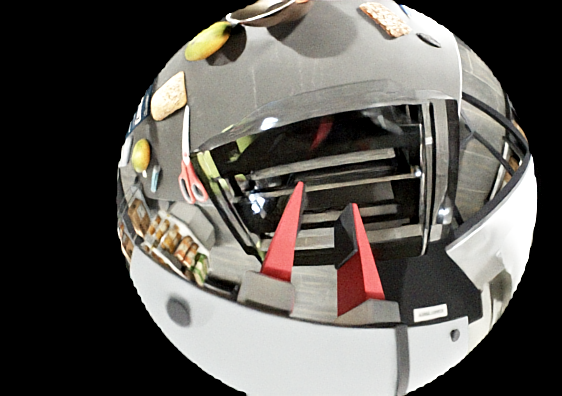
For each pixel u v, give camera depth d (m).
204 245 1.697
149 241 2.633
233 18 0.106
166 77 0.200
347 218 0.110
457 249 0.383
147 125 0.267
